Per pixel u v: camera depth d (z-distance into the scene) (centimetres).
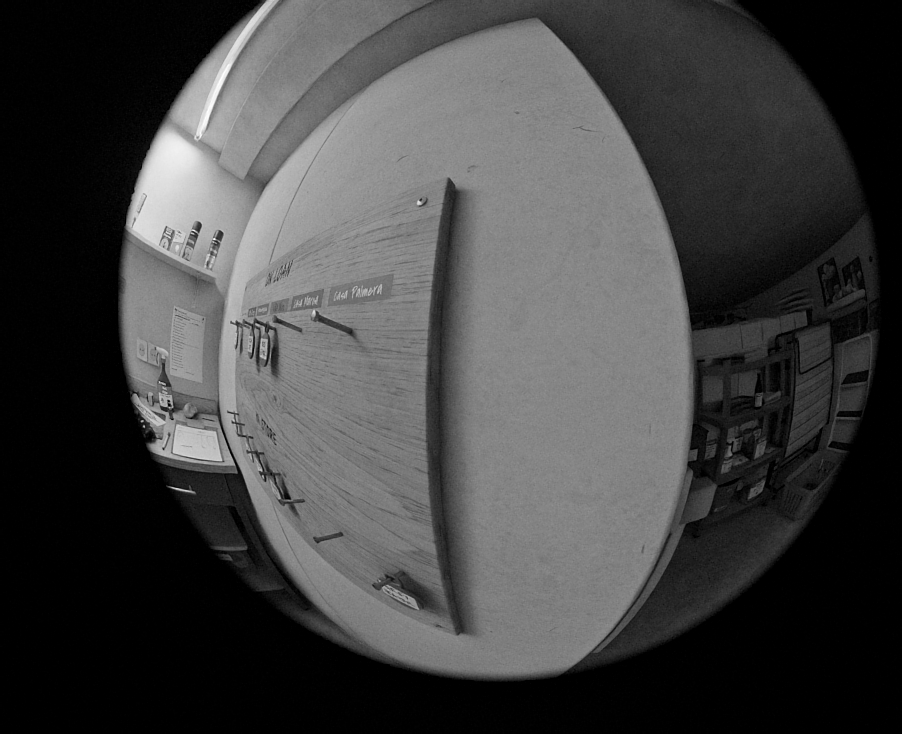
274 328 19.0
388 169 19.9
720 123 45.4
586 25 29.7
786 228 82.1
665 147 68.3
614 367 9.7
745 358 83.3
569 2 23.0
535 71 18.0
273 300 21.2
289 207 32.4
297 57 22.5
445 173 16.6
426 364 11.3
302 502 11.9
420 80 27.9
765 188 62.8
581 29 31.5
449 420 11.5
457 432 11.2
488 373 11.5
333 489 11.4
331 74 37.7
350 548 9.5
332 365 13.8
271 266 24.6
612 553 6.4
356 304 14.3
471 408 11.3
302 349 15.8
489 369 11.6
